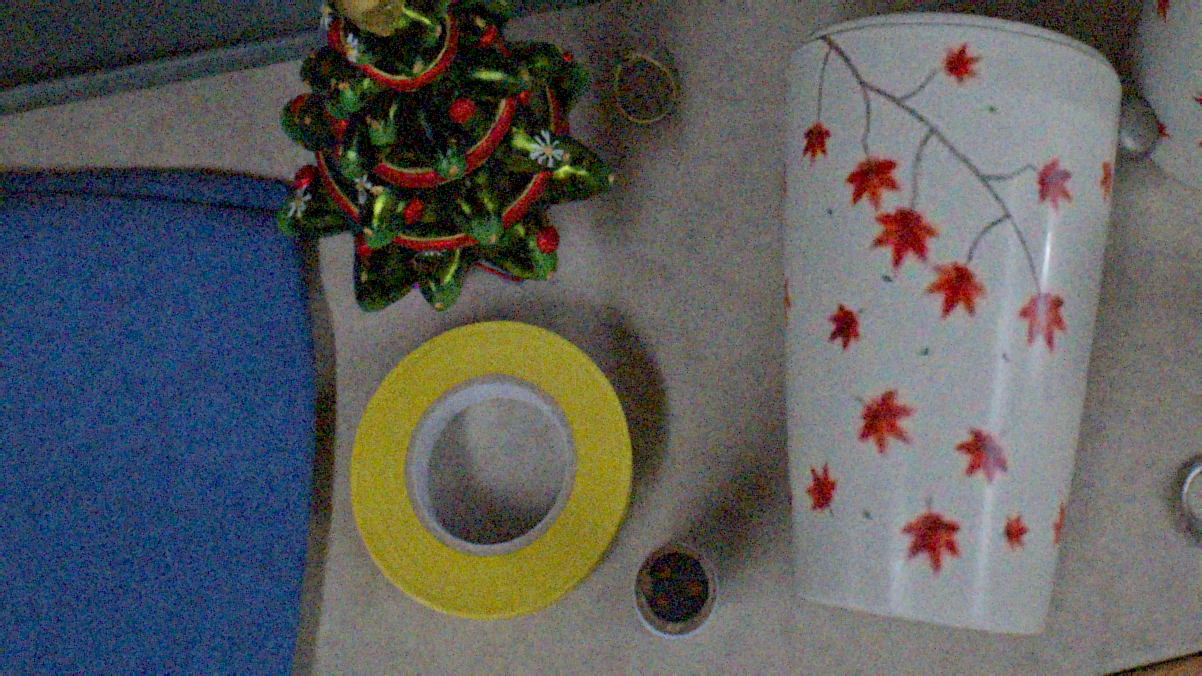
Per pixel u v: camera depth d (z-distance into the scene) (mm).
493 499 359
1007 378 303
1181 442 366
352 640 344
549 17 422
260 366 365
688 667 342
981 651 343
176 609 338
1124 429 367
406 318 380
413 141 305
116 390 361
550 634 345
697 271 386
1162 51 354
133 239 379
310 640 344
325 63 306
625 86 411
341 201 335
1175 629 345
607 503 341
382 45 281
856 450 306
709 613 305
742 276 386
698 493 360
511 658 342
